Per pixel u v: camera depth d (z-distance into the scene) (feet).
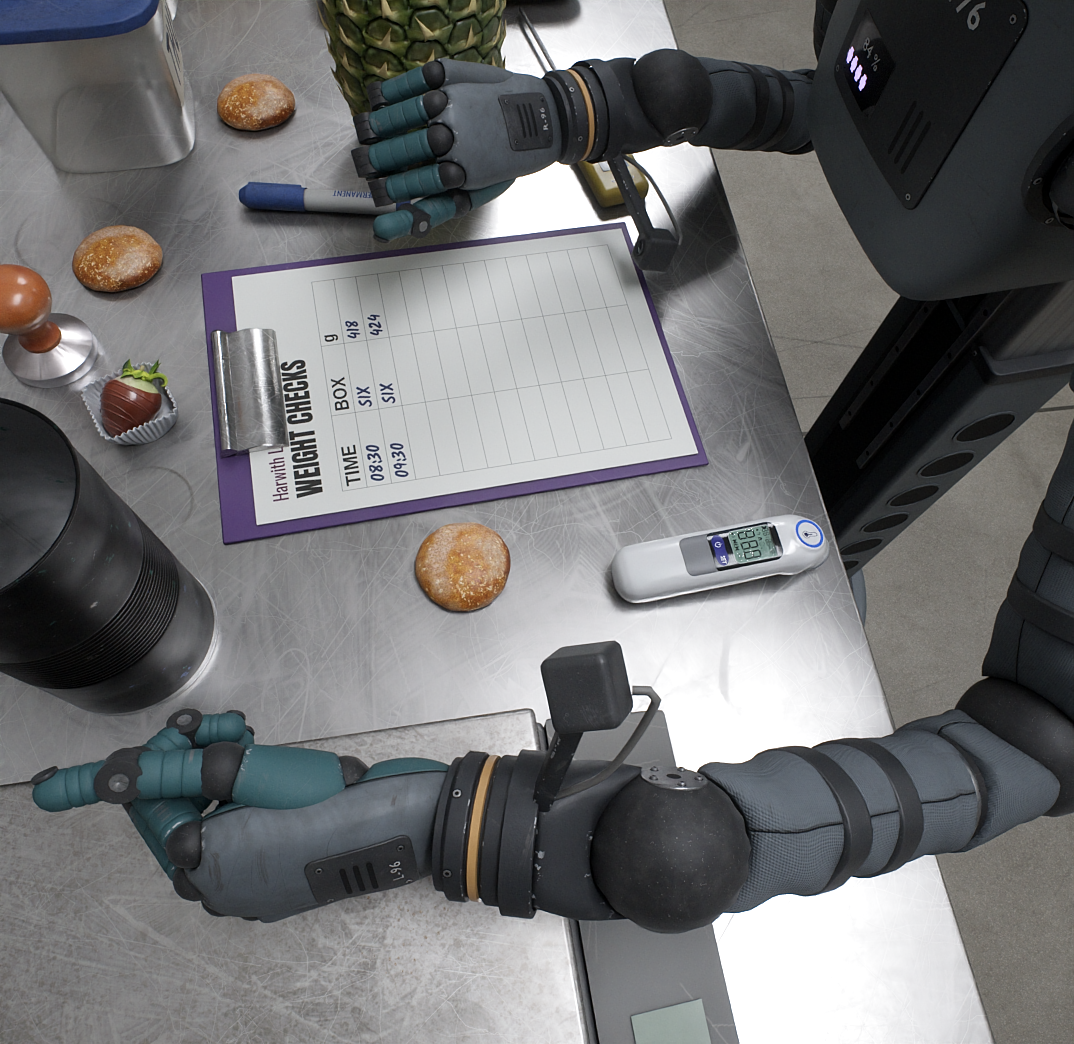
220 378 1.960
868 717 1.751
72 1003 1.293
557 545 1.876
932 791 1.315
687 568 1.748
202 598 1.695
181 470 1.905
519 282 2.156
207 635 1.702
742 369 2.097
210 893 1.077
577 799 1.106
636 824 1.077
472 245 2.205
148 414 1.877
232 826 1.059
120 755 1.071
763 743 1.718
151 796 1.067
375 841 1.094
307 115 2.381
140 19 1.890
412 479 1.909
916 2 1.468
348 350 2.044
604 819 1.116
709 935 1.492
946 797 1.321
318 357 2.031
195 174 2.270
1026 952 4.275
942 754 1.384
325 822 1.078
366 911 1.366
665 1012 1.402
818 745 1.382
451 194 1.802
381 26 1.891
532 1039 1.304
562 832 1.100
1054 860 4.466
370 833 1.090
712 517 1.924
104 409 1.855
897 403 2.774
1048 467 5.473
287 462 1.911
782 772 1.211
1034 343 2.266
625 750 1.013
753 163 6.468
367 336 2.064
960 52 1.395
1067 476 1.376
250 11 2.548
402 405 1.988
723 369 2.094
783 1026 1.511
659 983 1.422
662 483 1.953
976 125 1.416
